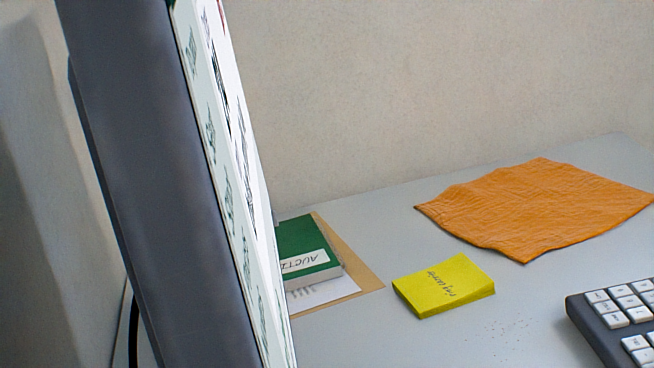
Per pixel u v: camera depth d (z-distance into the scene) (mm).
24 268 662
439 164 1131
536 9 1080
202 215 248
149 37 230
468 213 990
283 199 1121
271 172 1107
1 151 670
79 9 224
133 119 235
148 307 257
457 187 1040
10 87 732
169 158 240
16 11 801
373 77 1084
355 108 1094
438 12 1067
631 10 1094
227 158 340
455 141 1123
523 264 862
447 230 957
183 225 247
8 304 605
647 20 1101
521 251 880
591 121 1137
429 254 922
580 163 1055
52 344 685
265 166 1104
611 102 1132
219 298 256
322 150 1106
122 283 1005
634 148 1062
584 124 1137
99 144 239
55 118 868
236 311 261
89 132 356
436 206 1020
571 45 1100
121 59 230
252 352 269
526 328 759
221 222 263
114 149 238
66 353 717
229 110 440
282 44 1057
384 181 1129
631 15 1097
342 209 1073
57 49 941
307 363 780
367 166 1120
